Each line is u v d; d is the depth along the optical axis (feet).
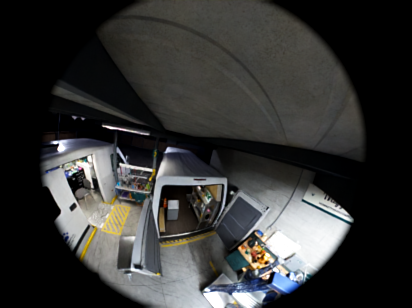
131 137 32.683
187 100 0.956
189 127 3.259
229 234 4.287
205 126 2.466
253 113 0.820
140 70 0.366
